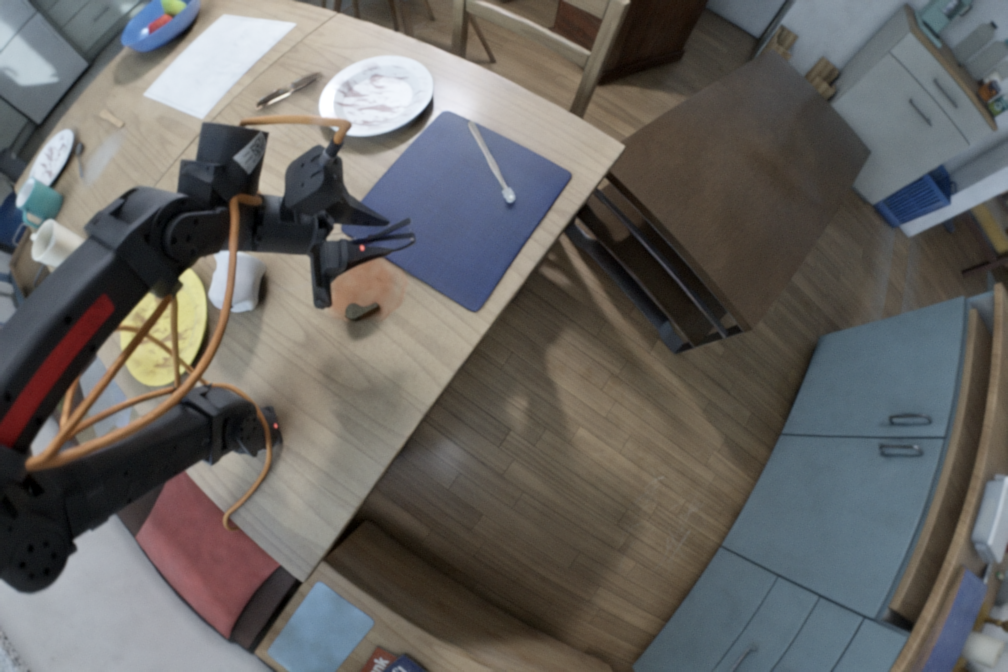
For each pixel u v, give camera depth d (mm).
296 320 505
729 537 1101
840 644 496
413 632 700
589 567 1159
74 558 488
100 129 557
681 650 911
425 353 505
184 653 536
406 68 567
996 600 344
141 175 537
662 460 1227
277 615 875
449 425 1219
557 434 1229
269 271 515
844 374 1015
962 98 657
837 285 1383
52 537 133
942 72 660
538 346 1273
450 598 966
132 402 267
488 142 561
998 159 765
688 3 1144
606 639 1113
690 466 1227
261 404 483
